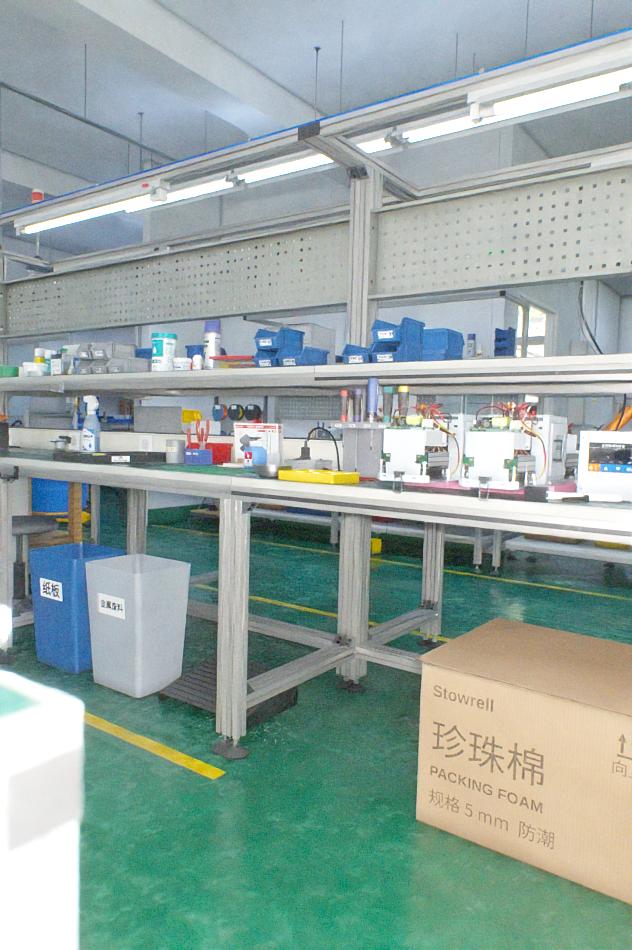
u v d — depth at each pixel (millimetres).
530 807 1496
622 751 1379
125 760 1914
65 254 9480
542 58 1681
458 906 1362
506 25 3962
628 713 1361
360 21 3962
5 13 3980
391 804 1727
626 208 1906
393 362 2031
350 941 1261
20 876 328
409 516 1589
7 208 7648
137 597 2296
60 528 6034
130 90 4859
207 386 2477
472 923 1316
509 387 2370
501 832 1538
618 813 1389
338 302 2450
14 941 328
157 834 1573
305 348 2314
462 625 3348
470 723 1570
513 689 1507
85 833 1570
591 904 1379
